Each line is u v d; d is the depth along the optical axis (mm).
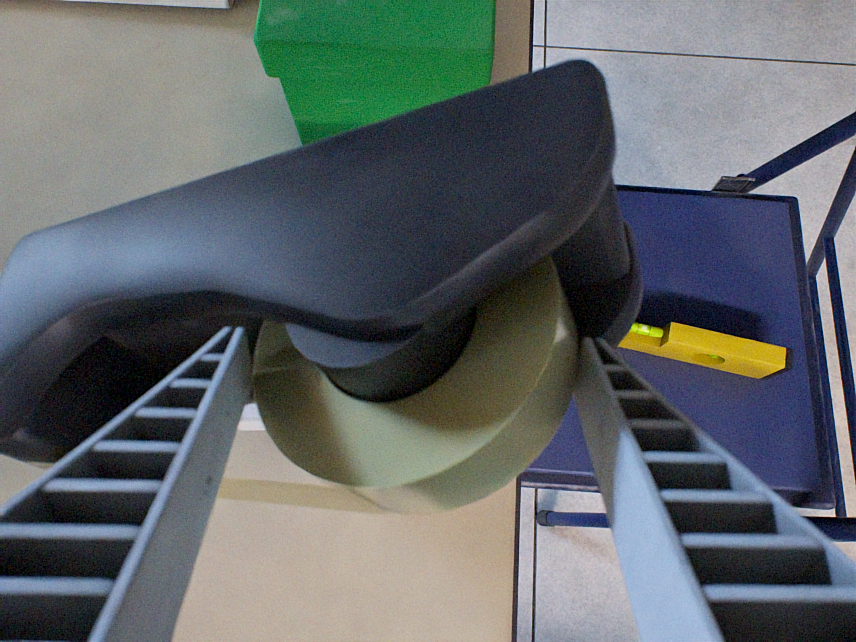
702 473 98
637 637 1005
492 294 117
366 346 105
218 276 120
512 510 387
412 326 102
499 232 99
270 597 370
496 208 101
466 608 368
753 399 662
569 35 1381
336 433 115
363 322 102
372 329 103
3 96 480
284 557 377
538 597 1024
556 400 114
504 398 105
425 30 359
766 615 78
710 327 686
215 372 114
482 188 105
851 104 1326
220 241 125
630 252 143
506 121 111
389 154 118
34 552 80
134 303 129
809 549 84
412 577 373
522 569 1037
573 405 657
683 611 78
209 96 480
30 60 490
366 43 356
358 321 102
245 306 118
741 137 1300
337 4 364
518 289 116
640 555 92
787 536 85
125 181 457
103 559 82
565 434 648
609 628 1010
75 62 490
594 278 138
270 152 465
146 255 132
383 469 107
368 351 104
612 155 105
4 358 133
